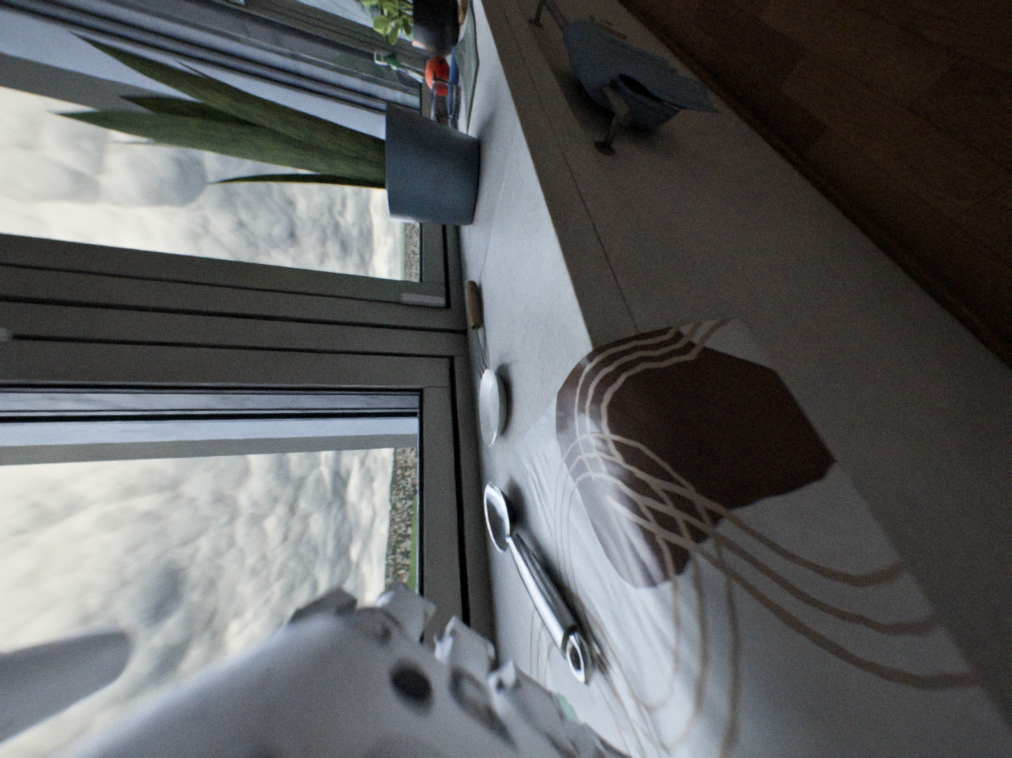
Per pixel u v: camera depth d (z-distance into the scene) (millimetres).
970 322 446
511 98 348
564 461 211
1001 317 446
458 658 66
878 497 218
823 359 293
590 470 175
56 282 436
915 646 102
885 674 100
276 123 428
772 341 283
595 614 174
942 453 269
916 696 97
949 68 495
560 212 251
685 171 449
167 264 496
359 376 493
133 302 451
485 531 427
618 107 366
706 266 320
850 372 295
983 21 467
